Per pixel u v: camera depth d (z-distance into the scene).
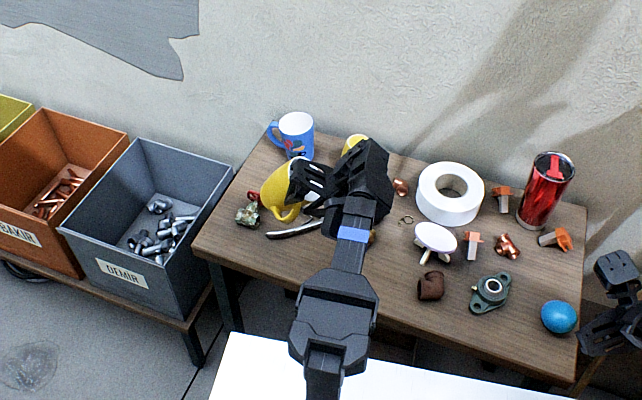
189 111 1.661
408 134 1.393
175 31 1.449
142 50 1.549
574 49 1.077
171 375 1.887
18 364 1.910
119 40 1.557
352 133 1.466
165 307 1.658
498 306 1.127
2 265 2.177
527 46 1.110
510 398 1.028
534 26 1.076
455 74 1.219
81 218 1.622
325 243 1.237
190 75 1.549
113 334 1.986
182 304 1.632
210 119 1.650
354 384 1.044
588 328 0.807
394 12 1.170
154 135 1.818
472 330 1.099
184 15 1.399
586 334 0.806
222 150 1.734
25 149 1.858
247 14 1.322
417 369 1.064
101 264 1.611
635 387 1.777
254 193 1.261
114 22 1.514
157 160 1.831
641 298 1.309
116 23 1.513
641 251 1.370
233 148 1.706
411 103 1.321
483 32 1.125
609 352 0.801
